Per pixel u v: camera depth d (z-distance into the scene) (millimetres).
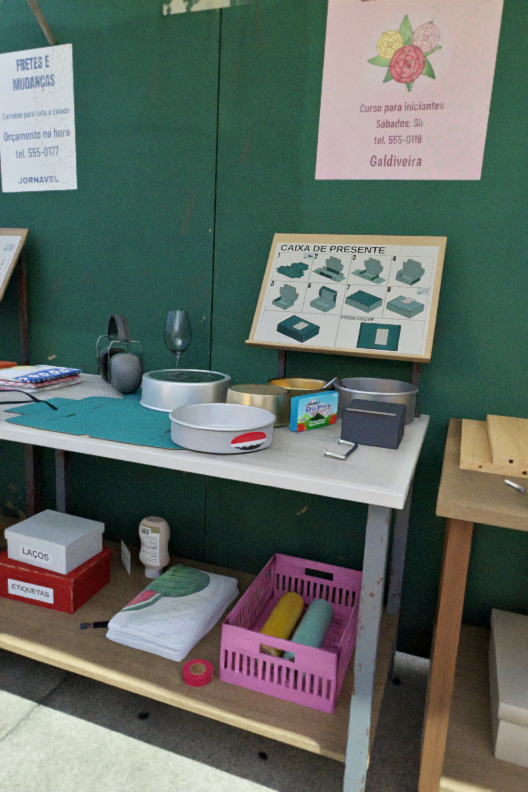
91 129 1686
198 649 1329
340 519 1617
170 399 1315
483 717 1161
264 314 1410
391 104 1388
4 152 1806
